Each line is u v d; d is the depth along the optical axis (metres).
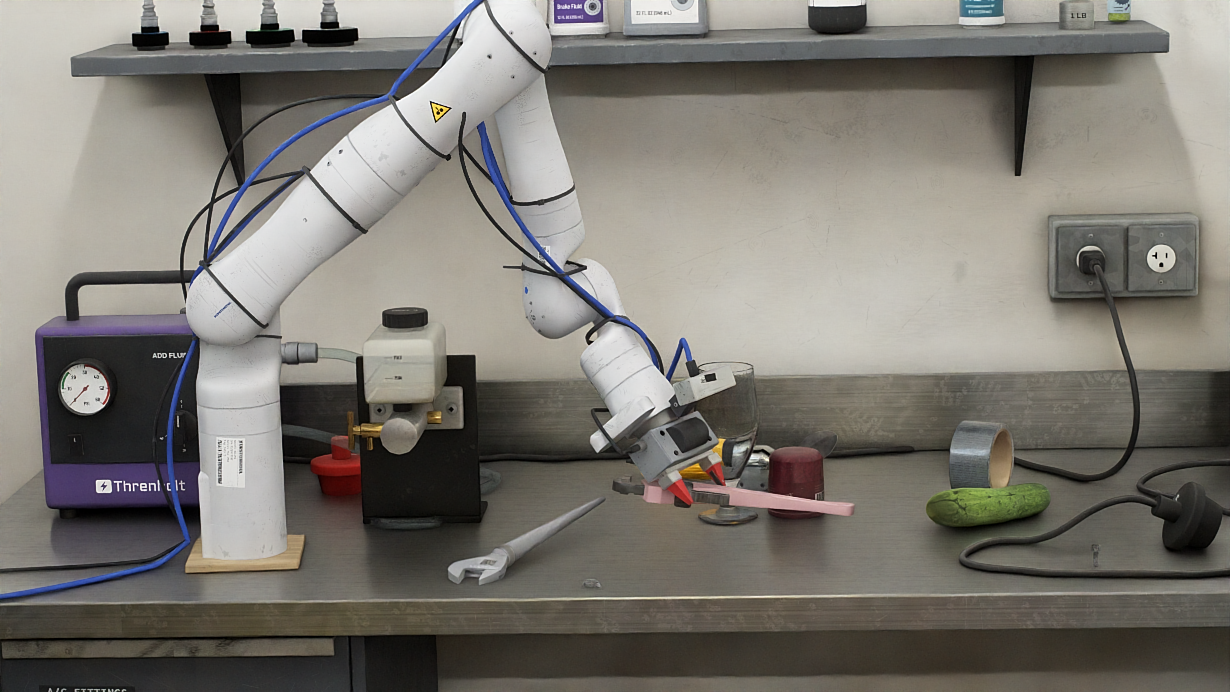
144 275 3.268
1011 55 3.248
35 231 3.580
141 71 3.312
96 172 3.561
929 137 3.490
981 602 2.856
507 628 2.891
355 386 3.558
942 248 3.515
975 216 3.505
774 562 3.001
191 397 3.240
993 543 3.043
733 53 3.266
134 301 3.589
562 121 3.514
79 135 3.554
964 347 3.536
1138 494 3.265
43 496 3.408
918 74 3.476
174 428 3.224
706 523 3.183
